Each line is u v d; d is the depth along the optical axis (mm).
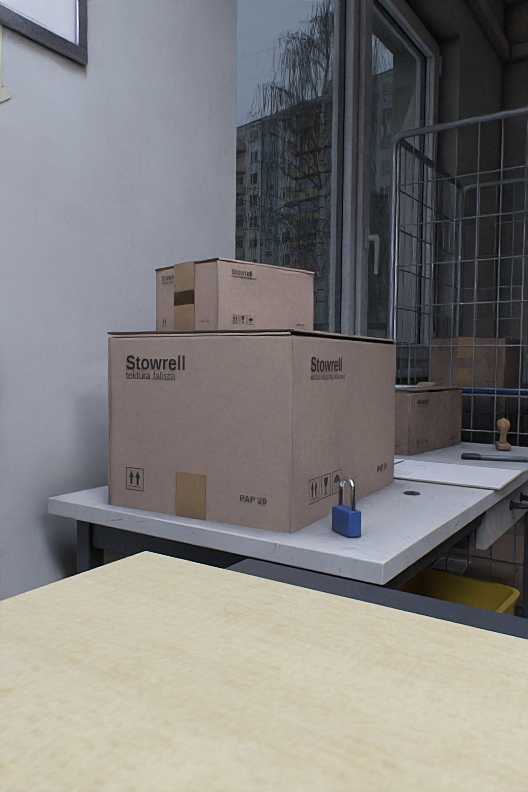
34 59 964
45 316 997
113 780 166
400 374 2021
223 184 1364
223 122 1357
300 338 785
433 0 2423
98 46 1066
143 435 888
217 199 1349
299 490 793
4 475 946
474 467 1273
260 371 791
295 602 291
